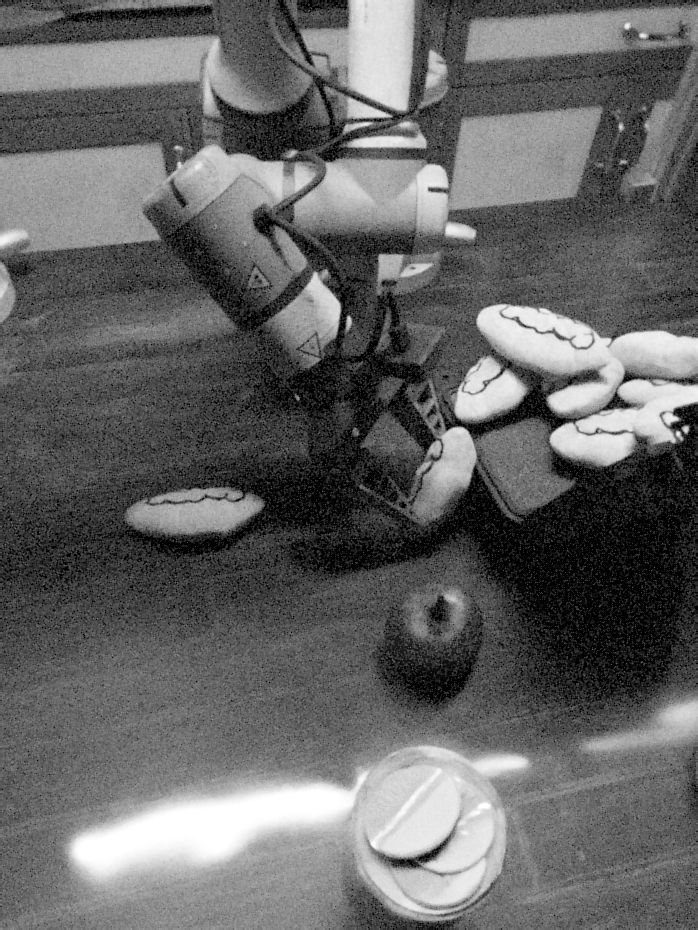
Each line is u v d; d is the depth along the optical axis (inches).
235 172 17.53
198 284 30.94
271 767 19.03
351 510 24.08
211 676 20.47
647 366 21.96
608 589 22.59
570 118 57.90
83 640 21.00
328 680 20.51
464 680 20.64
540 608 22.11
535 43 52.78
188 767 18.97
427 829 12.88
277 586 22.27
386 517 23.96
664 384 21.90
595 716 20.14
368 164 20.13
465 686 20.54
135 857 17.67
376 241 21.07
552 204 35.52
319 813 18.40
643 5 52.23
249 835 18.04
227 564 22.68
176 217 17.18
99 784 18.65
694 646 21.52
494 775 19.10
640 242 33.82
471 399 22.09
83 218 55.23
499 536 22.34
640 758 19.50
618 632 21.71
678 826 18.51
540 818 18.50
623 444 20.81
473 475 22.97
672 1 52.48
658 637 21.66
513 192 61.94
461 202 61.54
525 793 18.85
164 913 16.99
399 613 19.55
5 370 27.47
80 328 29.03
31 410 26.30
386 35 19.17
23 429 25.74
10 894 17.13
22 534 23.11
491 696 20.39
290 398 27.08
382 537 23.48
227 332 29.17
